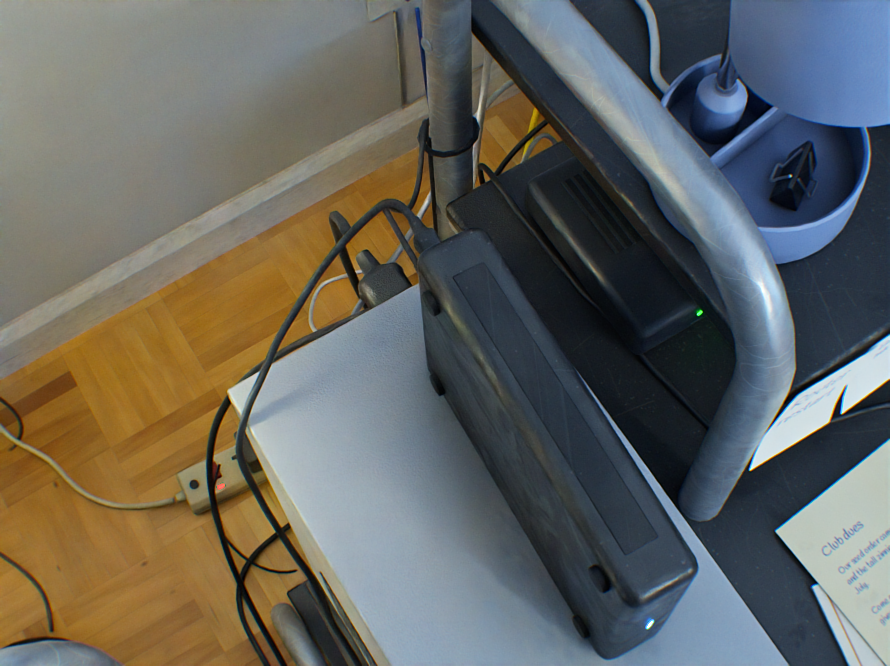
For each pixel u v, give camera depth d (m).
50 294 1.528
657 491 0.609
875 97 0.473
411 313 0.656
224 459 1.500
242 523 1.495
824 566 0.697
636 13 0.686
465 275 0.528
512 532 0.602
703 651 0.573
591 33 0.547
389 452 0.622
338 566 0.597
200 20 1.294
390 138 1.669
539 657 0.575
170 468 1.529
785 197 0.603
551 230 0.778
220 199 1.580
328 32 1.434
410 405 0.633
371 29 1.475
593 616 0.535
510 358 0.511
